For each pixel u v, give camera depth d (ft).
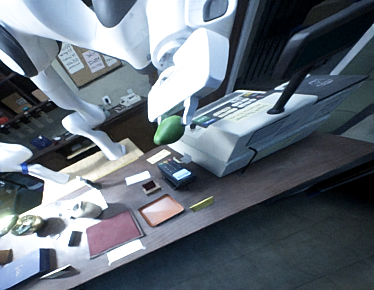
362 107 2.933
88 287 3.986
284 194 2.974
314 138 1.492
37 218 1.951
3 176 11.481
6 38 0.944
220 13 0.509
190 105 0.680
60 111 4.348
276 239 3.221
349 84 0.959
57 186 3.124
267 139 1.196
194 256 3.569
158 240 1.384
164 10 0.532
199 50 0.503
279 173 1.387
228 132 1.015
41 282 1.537
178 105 0.799
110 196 2.015
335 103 1.103
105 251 1.480
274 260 3.014
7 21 0.874
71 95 1.679
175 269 3.534
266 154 1.482
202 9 0.515
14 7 0.750
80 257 1.564
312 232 3.085
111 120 4.278
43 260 1.606
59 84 1.511
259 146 1.264
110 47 0.933
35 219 1.915
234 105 1.538
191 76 0.584
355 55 2.581
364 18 0.560
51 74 1.404
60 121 4.598
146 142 5.723
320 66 6.645
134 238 1.459
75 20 0.833
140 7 0.578
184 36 0.578
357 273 2.533
